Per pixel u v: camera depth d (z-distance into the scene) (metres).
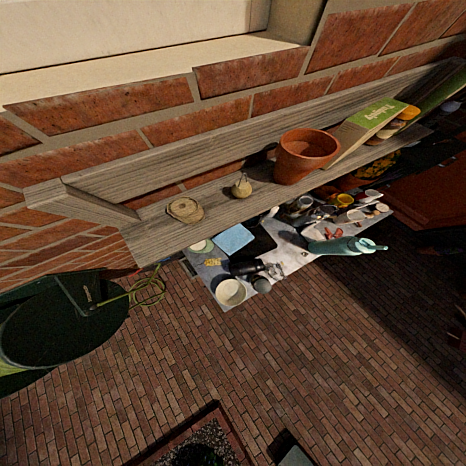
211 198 0.322
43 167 0.160
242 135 0.235
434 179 1.171
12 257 0.272
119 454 0.885
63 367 1.052
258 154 0.341
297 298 1.255
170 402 0.981
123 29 0.146
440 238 1.344
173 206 0.236
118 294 0.572
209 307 1.221
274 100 0.221
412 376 1.047
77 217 0.201
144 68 0.147
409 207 1.438
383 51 0.232
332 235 0.612
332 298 1.258
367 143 0.396
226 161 0.280
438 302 1.250
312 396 0.998
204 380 1.028
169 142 0.203
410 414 0.967
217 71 0.153
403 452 0.897
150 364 1.062
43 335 0.330
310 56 0.186
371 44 0.211
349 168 0.364
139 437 0.914
